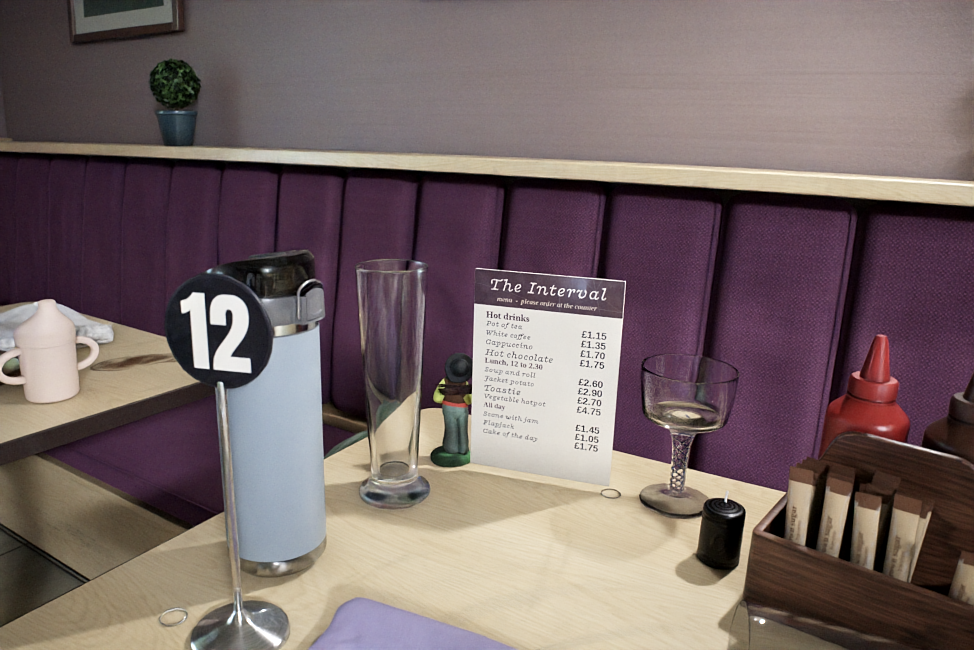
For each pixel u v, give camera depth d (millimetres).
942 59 1044
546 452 721
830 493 501
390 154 1408
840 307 1072
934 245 989
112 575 550
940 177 1076
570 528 644
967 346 976
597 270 1277
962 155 1055
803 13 1130
